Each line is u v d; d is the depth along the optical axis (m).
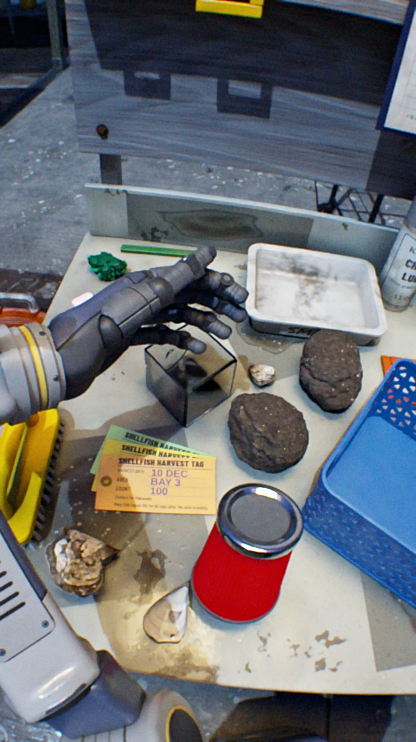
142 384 0.581
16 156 2.536
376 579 0.449
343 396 0.542
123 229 0.736
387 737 0.996
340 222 0.675
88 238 0.747
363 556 0.436
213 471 0.514
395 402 0.541
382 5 0.384
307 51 0.475
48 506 0.475
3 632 0.219
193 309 0.393
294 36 0.462
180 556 0.457
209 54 0.492
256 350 0.630
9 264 1.938
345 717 1.029
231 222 0.703
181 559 0.456
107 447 0.521
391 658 0.405
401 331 0.680
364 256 0.721
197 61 0.501
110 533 0.464
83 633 0.401
